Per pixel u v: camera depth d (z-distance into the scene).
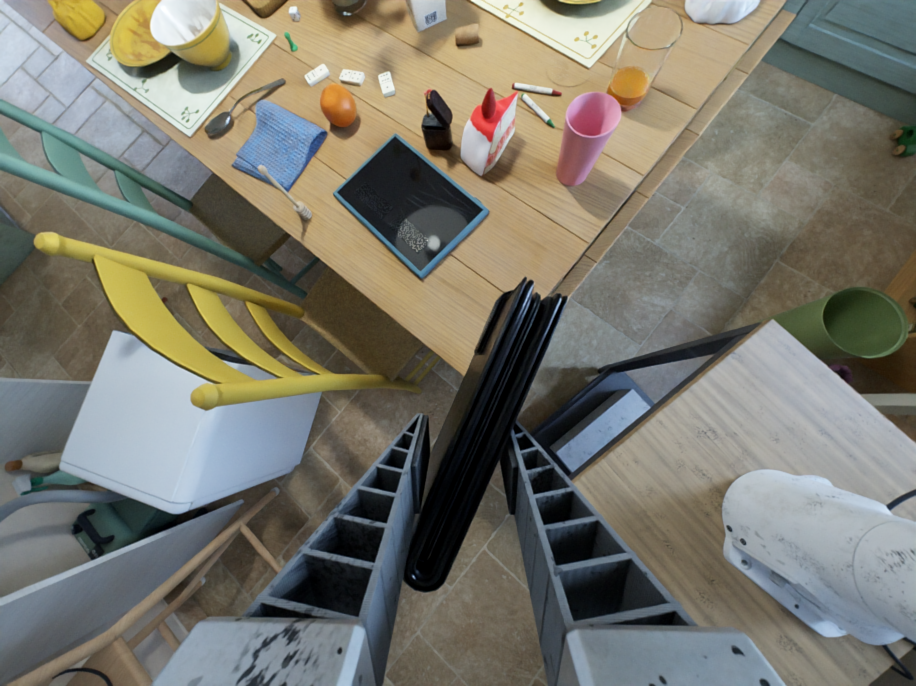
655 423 0.452
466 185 0.495
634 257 1.200
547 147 0.488
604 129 0.409
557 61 0.511
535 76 0.512
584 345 1.170
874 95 1.146
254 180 0.551
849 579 0.286
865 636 0.329
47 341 1.496
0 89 1.848
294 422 1.129
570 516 0.079
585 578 0.058
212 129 0.577
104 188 1.611
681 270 1.169
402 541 0.077
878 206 1.119
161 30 0.552
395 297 0.479
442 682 1.047
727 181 1.203
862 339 0.896
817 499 0.345
